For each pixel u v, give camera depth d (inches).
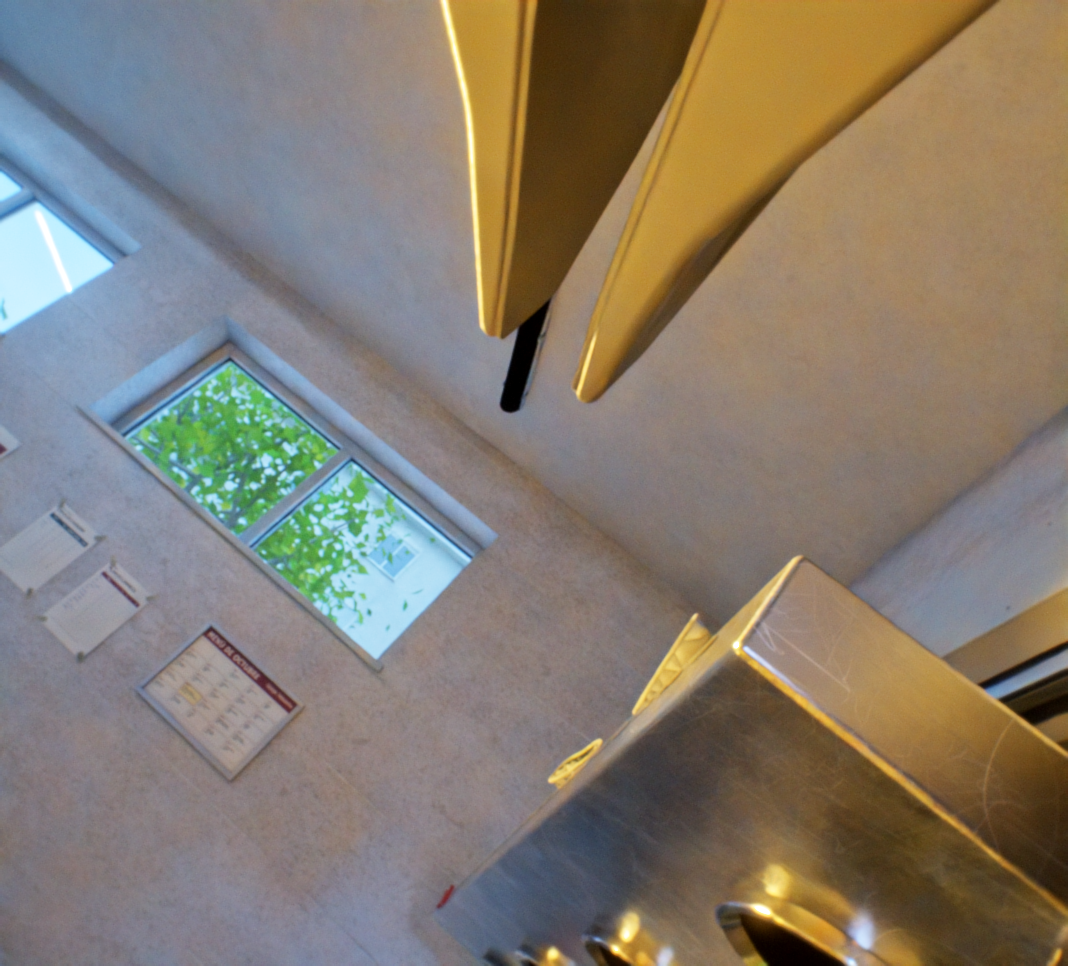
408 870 107.62
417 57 96.06
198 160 141.13
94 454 127.47
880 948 16.37
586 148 3.64
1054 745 12.92
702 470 110.92
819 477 98.59
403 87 100.47
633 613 130.03
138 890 101.59
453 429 140.45
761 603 13.49
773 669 12.72
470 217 107.75
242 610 119.95
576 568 132.05
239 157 132.66
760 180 2.66
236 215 144.92
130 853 103.29
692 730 15.44
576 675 123.74
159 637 116.21
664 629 129.63
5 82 160.58
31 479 123.91
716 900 20.52
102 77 143.50
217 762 109.35
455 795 112.91
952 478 86.98
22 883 99.94
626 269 3.25
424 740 115.64
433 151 104.26
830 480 97.81
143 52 130.70
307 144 119.45
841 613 13.37
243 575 122.42
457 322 124.24
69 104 157.54
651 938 26.59
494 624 125.35
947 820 12.18
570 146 3.51
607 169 3.92
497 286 3.82
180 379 144.14
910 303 77.54
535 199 3.52
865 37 2.21
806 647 12.98
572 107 3.35
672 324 97.71
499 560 130.53
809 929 17.09
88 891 100.68
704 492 113.56
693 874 20.36
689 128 2.70
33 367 132.72
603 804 21.23
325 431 144.10
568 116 3.36
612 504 129.26
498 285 3.81
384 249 124.02
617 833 22.01
